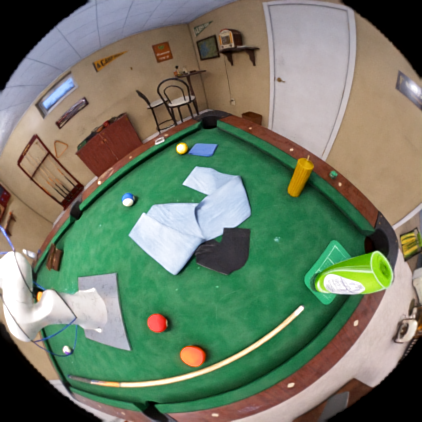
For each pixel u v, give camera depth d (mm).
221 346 243
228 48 956
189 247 372
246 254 370
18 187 701
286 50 658
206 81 1976
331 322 185
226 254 379
